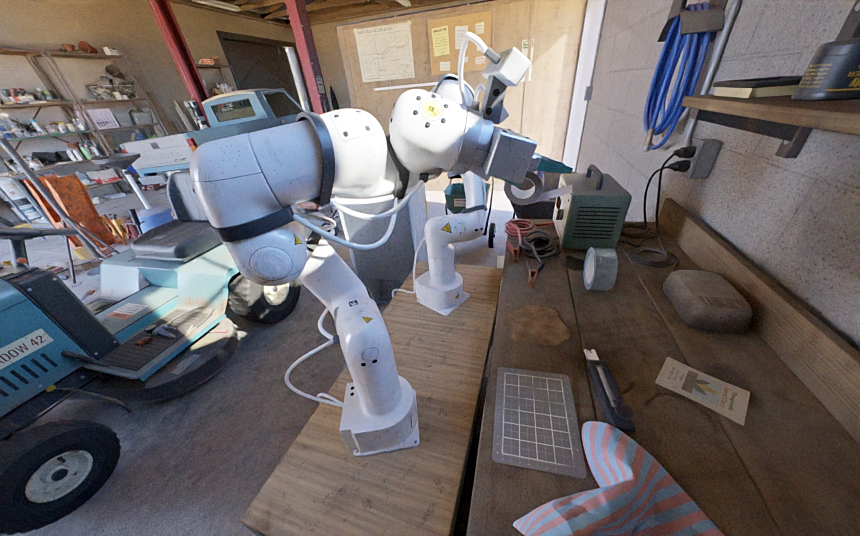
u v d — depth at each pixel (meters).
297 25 5.295
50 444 1.121
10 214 5.034
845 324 0.484
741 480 0.395
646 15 1.451
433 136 0.335
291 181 0.301
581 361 0.580
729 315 0.588
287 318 2.197
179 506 1.203
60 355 1.276
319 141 0.290
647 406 0.492
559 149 3.896
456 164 0.364
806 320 0.508
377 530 0.465
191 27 7.478
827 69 0.386
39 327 1.213
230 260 1.797
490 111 0.350
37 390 1.224
